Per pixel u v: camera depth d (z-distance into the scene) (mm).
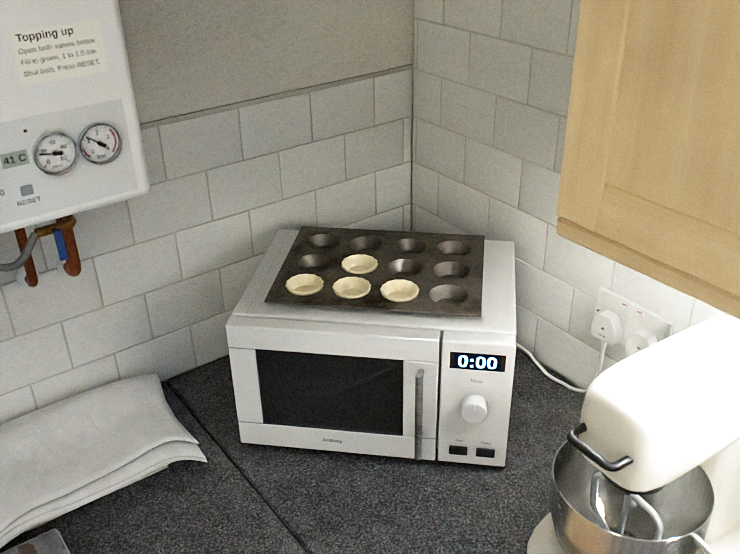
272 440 1308
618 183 851
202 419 1399
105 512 1211
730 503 1074
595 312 1349
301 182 1508
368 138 1565
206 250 1438
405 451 1275
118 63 921
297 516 1196
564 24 1223
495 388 1183
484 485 1246
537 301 1476
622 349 1337
